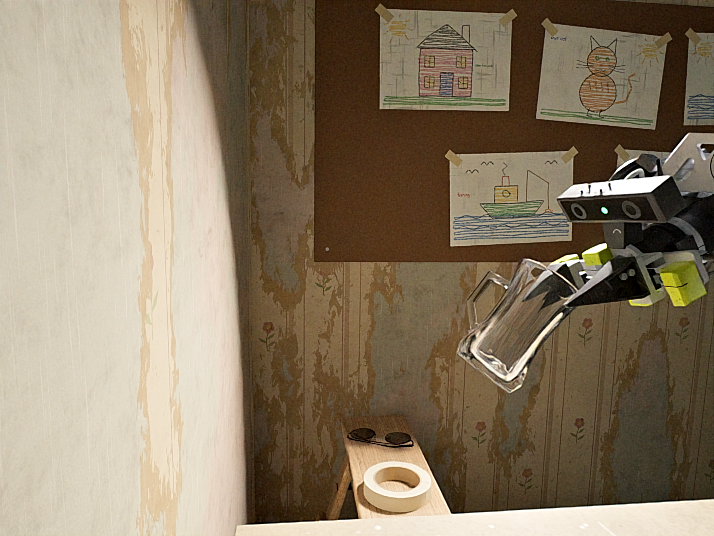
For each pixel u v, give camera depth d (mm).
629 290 430
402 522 652
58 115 233
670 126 1265
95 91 275
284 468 1286
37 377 214
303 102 1170
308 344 1249
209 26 629
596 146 1251
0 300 187
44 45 219
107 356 293
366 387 1280
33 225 211
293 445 1280
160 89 405
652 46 1231
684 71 1249
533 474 1363
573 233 1276
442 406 1308
